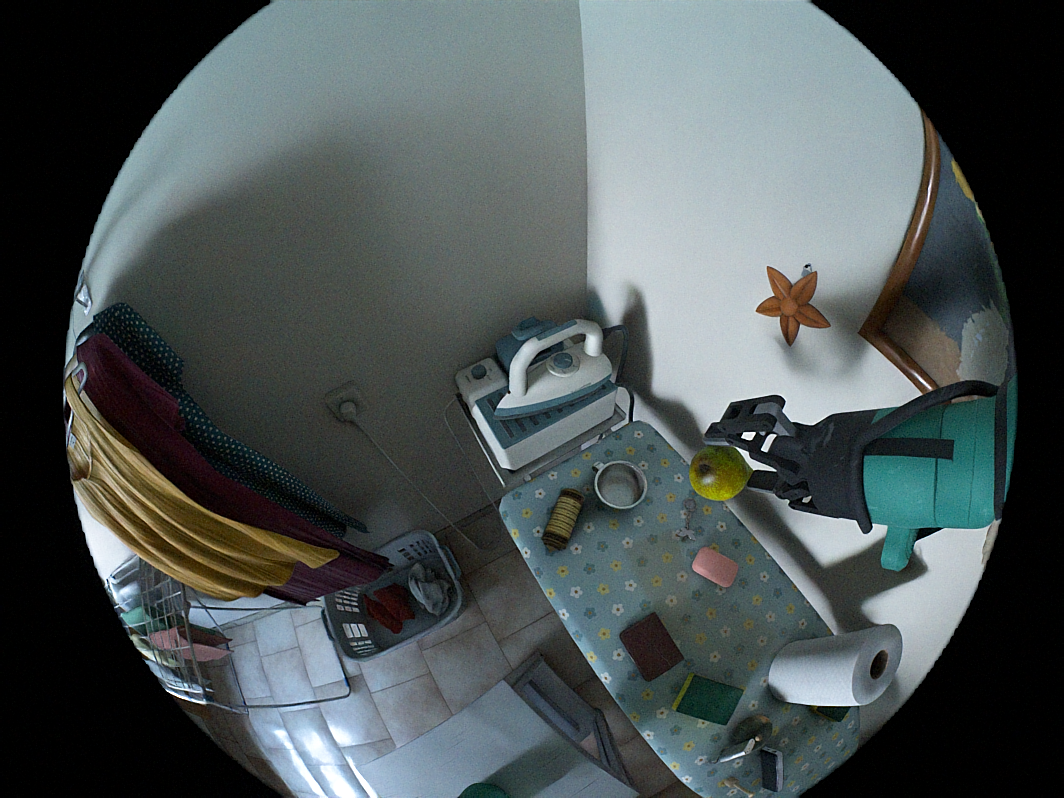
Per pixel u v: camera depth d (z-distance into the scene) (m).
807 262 0.332
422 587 1.108
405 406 0.818
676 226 0.510
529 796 0.294
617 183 0.576
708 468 0.261
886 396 0.287
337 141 0.365
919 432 0.095
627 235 0.634
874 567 0.341
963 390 0.074
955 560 0.158
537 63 0.414
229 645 0.939
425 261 0.599
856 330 0.304
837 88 0.150
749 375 0.516
